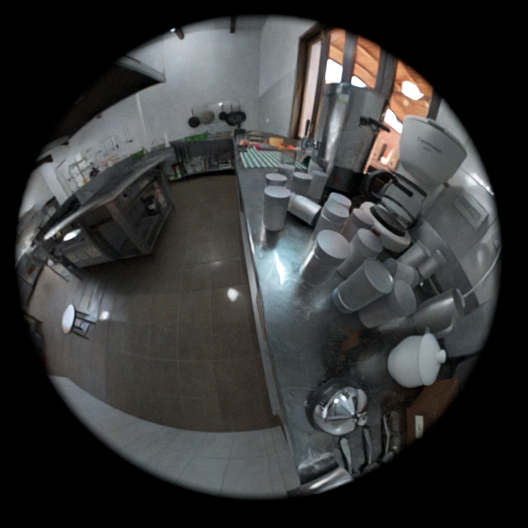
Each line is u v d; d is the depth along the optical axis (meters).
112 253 0.962
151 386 0.563
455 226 0.139
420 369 0.058
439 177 0.095
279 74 0.764
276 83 0.920
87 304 0.815
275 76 0.860
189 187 2.399
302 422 0.087
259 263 0.233
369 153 0.305
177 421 0.431
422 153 0.098
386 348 0.135
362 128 0.240
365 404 0.069
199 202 2.001
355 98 0.173
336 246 0.151
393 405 0.069
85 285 0.948
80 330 0.606
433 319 0.106
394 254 0.262
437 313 0.101
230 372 0.738
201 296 1.082
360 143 0.282
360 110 0.196
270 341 0.158
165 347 0.785
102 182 0.675
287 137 1.112
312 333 0.163
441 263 0.157
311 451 0.054
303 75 0.552
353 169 0.362
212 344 0.855
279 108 1.120
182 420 0.447
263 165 0.580
